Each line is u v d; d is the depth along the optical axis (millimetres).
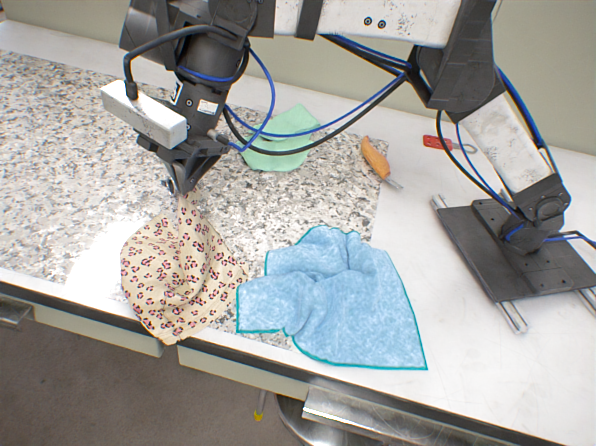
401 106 1073
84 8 1102
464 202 869
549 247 769
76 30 1147
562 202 657
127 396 1287
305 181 857
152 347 676
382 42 986
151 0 447
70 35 1152
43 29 1158
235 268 675
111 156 842
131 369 1343
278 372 610
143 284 609
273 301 647
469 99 515
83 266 664
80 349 1368
